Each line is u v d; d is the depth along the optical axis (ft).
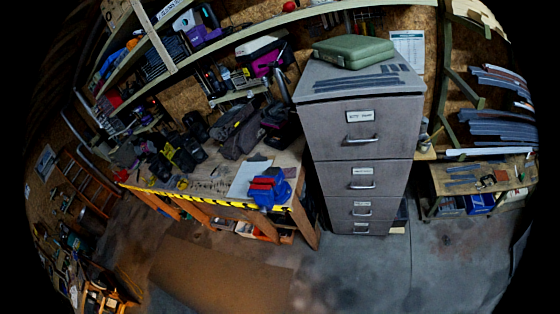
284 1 2.651
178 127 6.332
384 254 4.007
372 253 4.153
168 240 6.724
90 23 3.025
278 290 4.294
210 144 4.940
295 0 2.589
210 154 4.575
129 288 5.425
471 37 1.770
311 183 4.043
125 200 10.497
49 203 5.670
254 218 4.029
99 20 2.709
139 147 5.847
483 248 2.688
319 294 3.914
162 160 4.561
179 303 4.635
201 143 5.195
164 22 2.477
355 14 2.516
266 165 3.540
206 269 5.339
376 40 2.009
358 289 3.671
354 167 2.626
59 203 6.559
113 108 5.666
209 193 3.573
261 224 4.292
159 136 5.638
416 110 1.669
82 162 8.656
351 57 1.937
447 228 3.637
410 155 2.144
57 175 6.614
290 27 3.034
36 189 4.523
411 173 4.996
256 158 3.730
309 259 4.659
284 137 3.821
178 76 4.622
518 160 2.235
